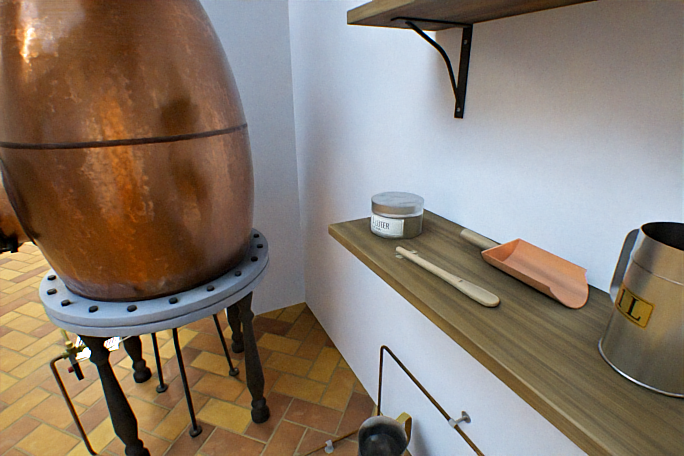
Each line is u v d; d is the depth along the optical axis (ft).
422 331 3.303
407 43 2.765
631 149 1.526
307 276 6.384
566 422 1.074
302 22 4.565
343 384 4.913
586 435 1.019
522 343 1.385
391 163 3.278
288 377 5.040
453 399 3.045
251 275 3.545
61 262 2.846
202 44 2.838
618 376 1.214
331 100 4.195
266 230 5.952
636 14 1.415
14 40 2.283
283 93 5.305
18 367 5.191
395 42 2.899
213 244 3.189
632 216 1.569
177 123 2.660
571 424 1.059
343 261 4.737
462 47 2.259
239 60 4.881
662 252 1.044
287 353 5.504
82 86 2.331
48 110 2.335
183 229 2.908
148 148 2.569
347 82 3.761
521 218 2.110
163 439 4.129
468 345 1.432
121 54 2.390
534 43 1.838
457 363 2.910
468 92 2.304
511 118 2.049
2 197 2.803
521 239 2.005
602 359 1.293
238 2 4.632
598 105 1.615
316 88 4.533
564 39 1.696
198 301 3.082
